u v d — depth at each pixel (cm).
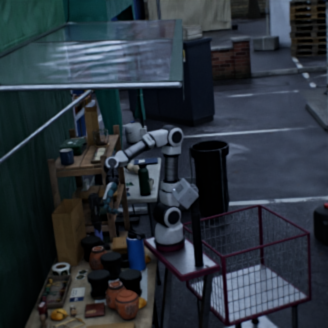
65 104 498.5
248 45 1287.2
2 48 333.0
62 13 506.7
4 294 310.1
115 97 578.1
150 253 358.0
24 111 372.7
